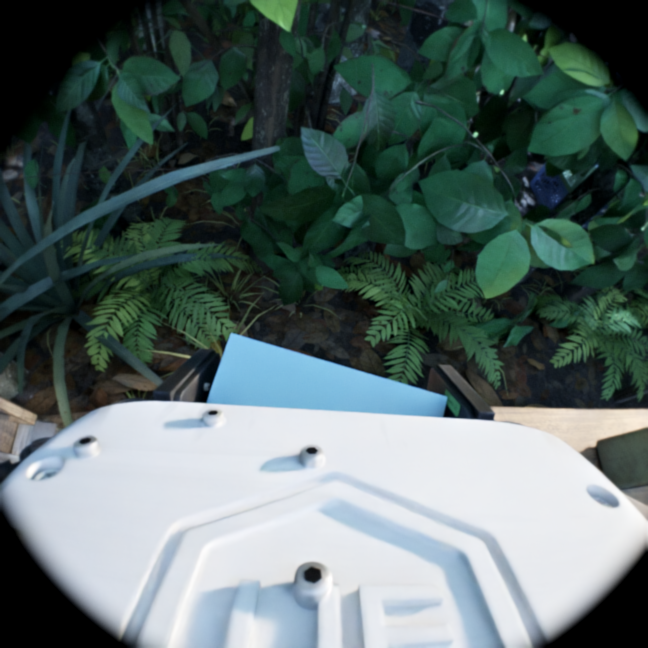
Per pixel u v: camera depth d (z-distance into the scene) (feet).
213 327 3.387
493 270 2.413
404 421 0.201
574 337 4.097
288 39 2.020
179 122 3.384
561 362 4.112
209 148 5.021
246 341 0.356
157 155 4.600
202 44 5.642
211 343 3.873
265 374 0.351
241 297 4.238
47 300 3.161
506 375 4.464
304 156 2.333
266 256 3.490
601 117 1.730
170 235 3.855
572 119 1.853
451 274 4.503
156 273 3.882
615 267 2.830
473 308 4.173
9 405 1.594
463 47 1.720
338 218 2.413
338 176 2.286
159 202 4.742
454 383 0.364
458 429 0.197
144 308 3.418
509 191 3.091
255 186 2.840
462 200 2.270
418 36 2.312
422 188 2.451
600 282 2.974
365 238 2.672
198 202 4.858
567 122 1.883
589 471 0.166
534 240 2.201
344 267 4.808
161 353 3.730
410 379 3.850
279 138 2.797
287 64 2.290
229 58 2.305
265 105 2.532
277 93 2.454
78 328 3.658
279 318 4.218
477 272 2.441
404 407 0.355
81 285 3.556
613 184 3.364
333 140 2.128
